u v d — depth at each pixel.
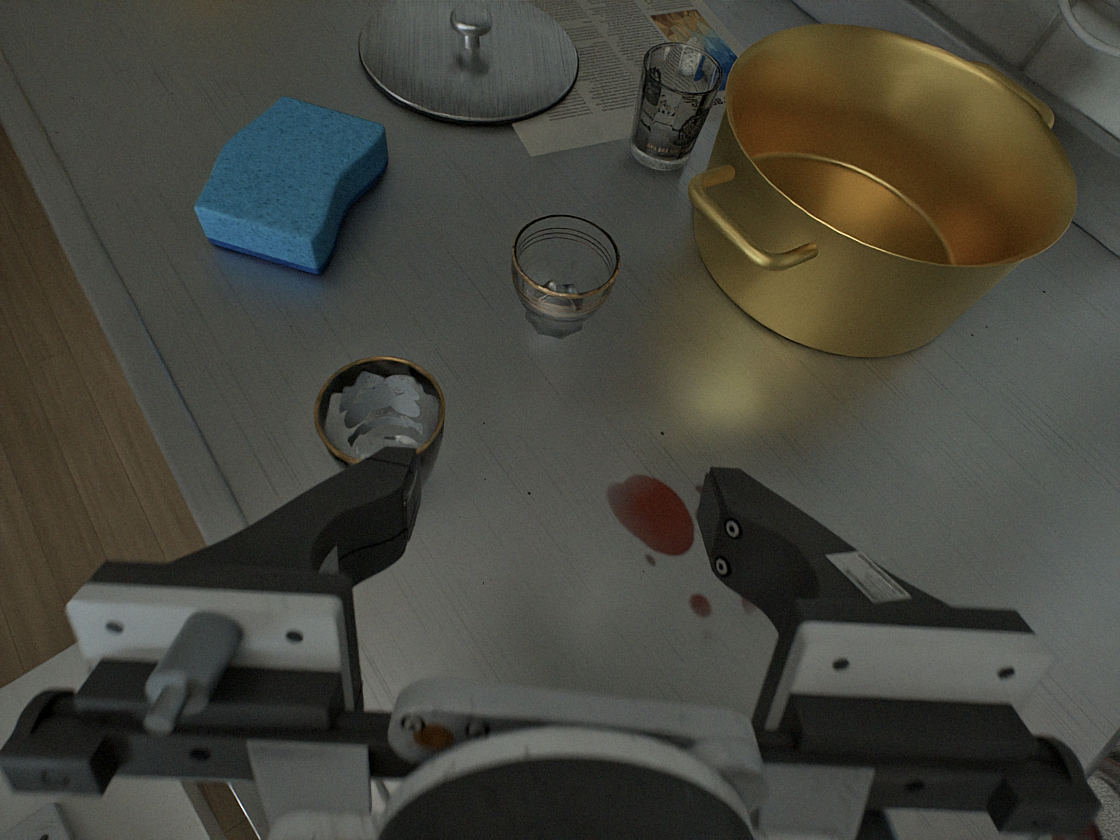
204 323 0.345
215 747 0.111
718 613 0.305
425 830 0.084
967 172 0.420
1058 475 0.367
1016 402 0.388
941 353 0.399
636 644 0.294
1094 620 0.327
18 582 1.066
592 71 0.489
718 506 0.171
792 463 0.349
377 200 0.401
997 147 0.399
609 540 0.316
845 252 0.322
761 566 0.164
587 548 0.312
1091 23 0.429
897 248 0.436
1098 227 0.462
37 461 1.164
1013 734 0.116
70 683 0.591
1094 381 0.404
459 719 0.096
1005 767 0.116
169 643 0.113
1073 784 0.114
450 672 0.279
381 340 0.354
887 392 0.380
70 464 1.168
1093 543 0.348
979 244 0.413
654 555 0.315
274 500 0.305
